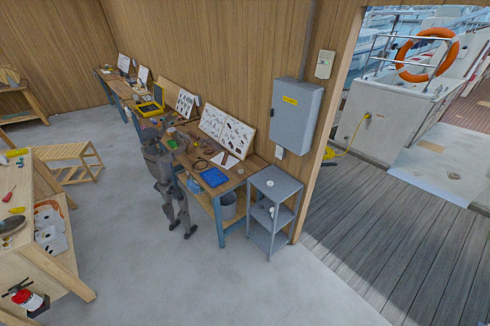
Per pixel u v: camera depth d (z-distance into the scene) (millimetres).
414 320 1722
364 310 1768
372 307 1786
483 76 6150
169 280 1949
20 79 4254
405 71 2776
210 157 2021
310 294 1859
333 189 2925
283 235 2224
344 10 996
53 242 1761
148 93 3456
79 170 3239
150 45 3175
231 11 1572
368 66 10837
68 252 1857
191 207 2657
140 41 3460
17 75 3833
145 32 3122
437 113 3959
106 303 1805
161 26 2615
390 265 2073
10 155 1957
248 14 1455
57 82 4602
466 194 2859
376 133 3246
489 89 6297
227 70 1901
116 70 4654
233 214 2179
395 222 2482
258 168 1887
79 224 2446
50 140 3939
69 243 1926
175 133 1856
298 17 1183
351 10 974
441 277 1992
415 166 3348
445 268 2060
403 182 3044
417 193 2922
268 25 1361
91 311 1761
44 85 4502
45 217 1891
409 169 3286
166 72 3102
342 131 3684
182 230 2384
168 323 1689
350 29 1006
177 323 1689
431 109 3316
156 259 2110
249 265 2065
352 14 977
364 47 9436
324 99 1256
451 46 2374
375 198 2789
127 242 2260
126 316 1729
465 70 4176
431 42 2468
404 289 1903
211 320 1704
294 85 1247
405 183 3028
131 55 4232
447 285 1938
